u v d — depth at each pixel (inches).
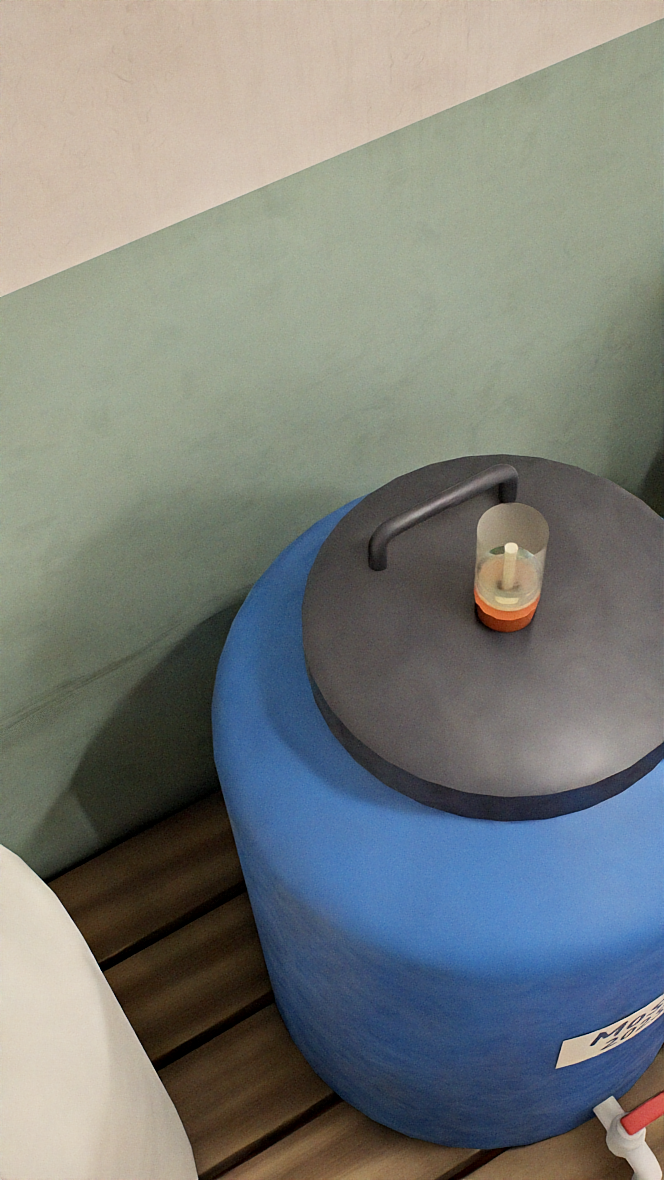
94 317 36.64
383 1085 45.87
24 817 52.85
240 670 38.58
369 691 34.27
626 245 46.70
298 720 36.43
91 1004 34.45
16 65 30.26
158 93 32.68
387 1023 40.12
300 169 36.69
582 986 36.04
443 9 35.34
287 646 37.71
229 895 56.83
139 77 32.10
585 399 52.36
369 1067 44.81
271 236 37.88
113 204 34.31
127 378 38.90
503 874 34.29
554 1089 44.22
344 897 35.27
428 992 36.67
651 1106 47.16
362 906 35.09
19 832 53.44
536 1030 38.60
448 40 36.16
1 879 35.52
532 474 37.77
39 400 37.75
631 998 38.67
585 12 38.00
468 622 35.26
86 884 56.66
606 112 41.38
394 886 34.80
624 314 49.62
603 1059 43.23
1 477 39.10
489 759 33.14
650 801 34.77
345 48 34.60
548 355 48.97
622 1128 47.11
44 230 33.79
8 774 50.15
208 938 55.24
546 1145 50.57
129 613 46.95
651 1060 50.28
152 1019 53.56
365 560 36.41
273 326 40.49
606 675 34.29
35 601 43.86
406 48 35.62
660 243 47.64
